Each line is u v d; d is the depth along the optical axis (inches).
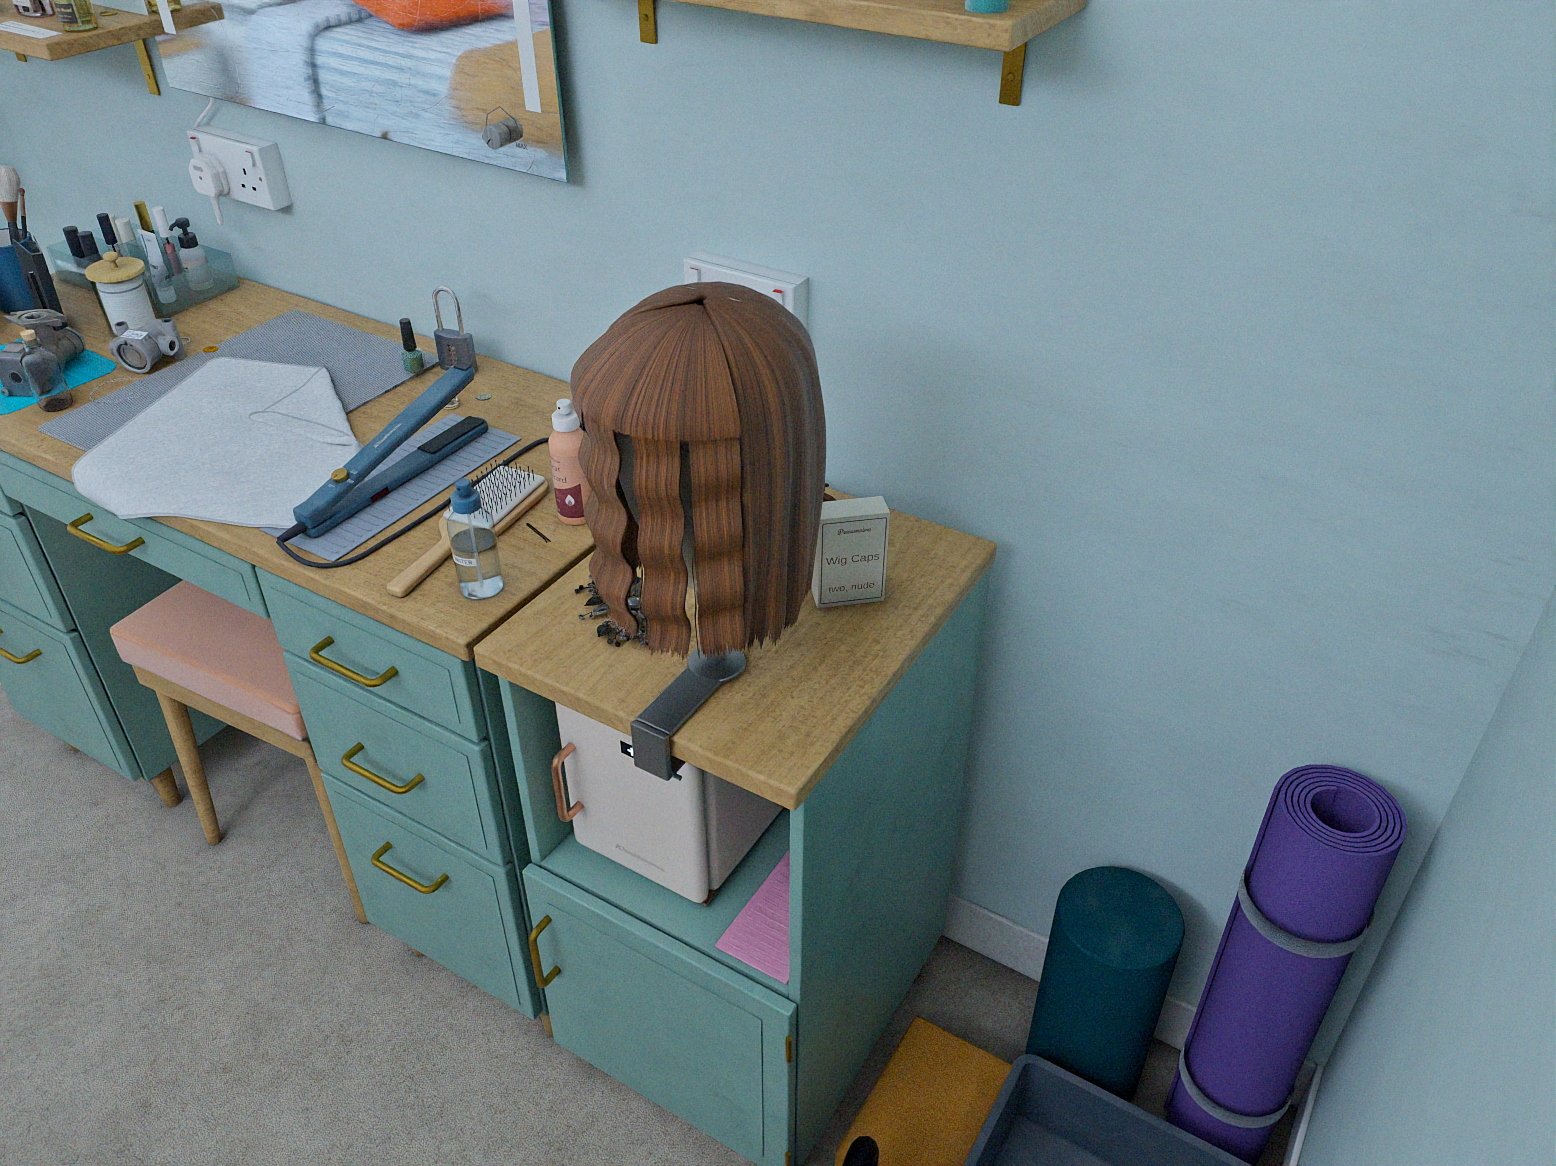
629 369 35.95
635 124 54.15
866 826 50.07
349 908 74.09
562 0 52.79
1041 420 51.19
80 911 73.93
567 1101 64.38
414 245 65.81
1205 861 59.21
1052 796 62.33
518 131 56.02
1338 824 50.74
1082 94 43.44
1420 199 39.65
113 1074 65.62
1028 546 54.92
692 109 52.21
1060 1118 61.88
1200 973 63.41
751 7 40.96
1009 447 52.71
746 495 37.49
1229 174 42.26
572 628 48.18
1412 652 47.96
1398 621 47.58
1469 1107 27.36
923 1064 62.89
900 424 55.10
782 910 53.23
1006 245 47.92
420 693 51.46
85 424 60.17
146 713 75.34
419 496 55.35
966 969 70.83
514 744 51.14
